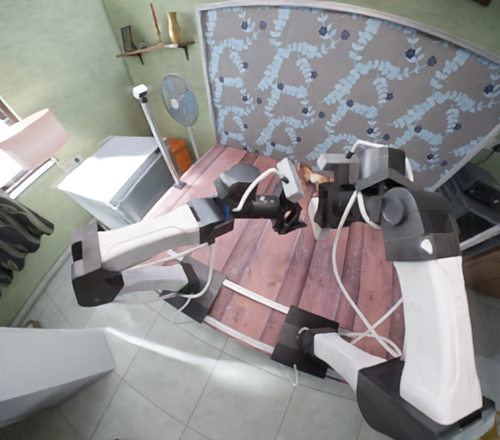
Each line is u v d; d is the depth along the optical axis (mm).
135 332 1045
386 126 572
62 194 1160
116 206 753
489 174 640
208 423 741
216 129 1006
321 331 363
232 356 1003
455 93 348
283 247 679
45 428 525
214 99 831
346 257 652
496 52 321
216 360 983
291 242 692
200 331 1092
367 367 168
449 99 372
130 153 927
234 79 699
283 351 446
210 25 518
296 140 843
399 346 442
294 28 443
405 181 175
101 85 1111
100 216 1011
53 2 493
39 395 434
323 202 321
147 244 230
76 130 1090
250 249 673
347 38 403
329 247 679
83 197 774
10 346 386
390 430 93
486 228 806
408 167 190
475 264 880
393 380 133
